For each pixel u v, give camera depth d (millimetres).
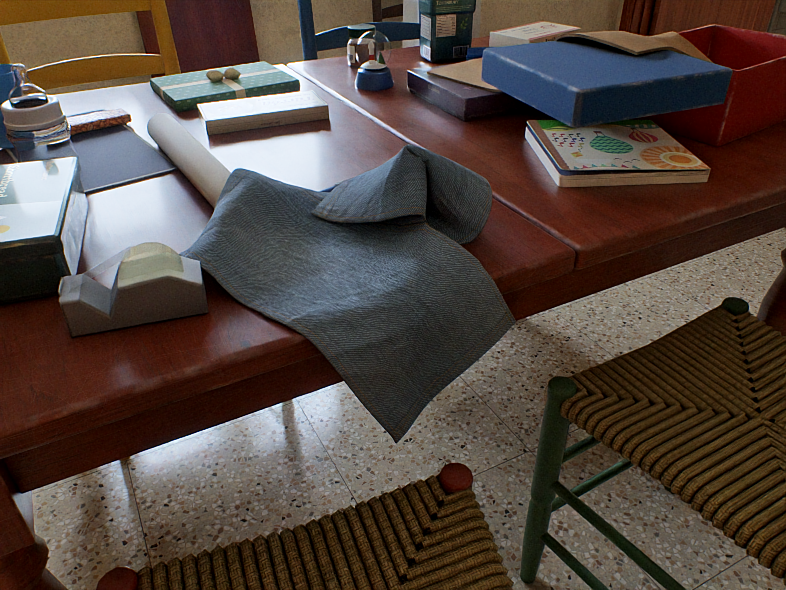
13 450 449
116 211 718
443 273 577
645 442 819
